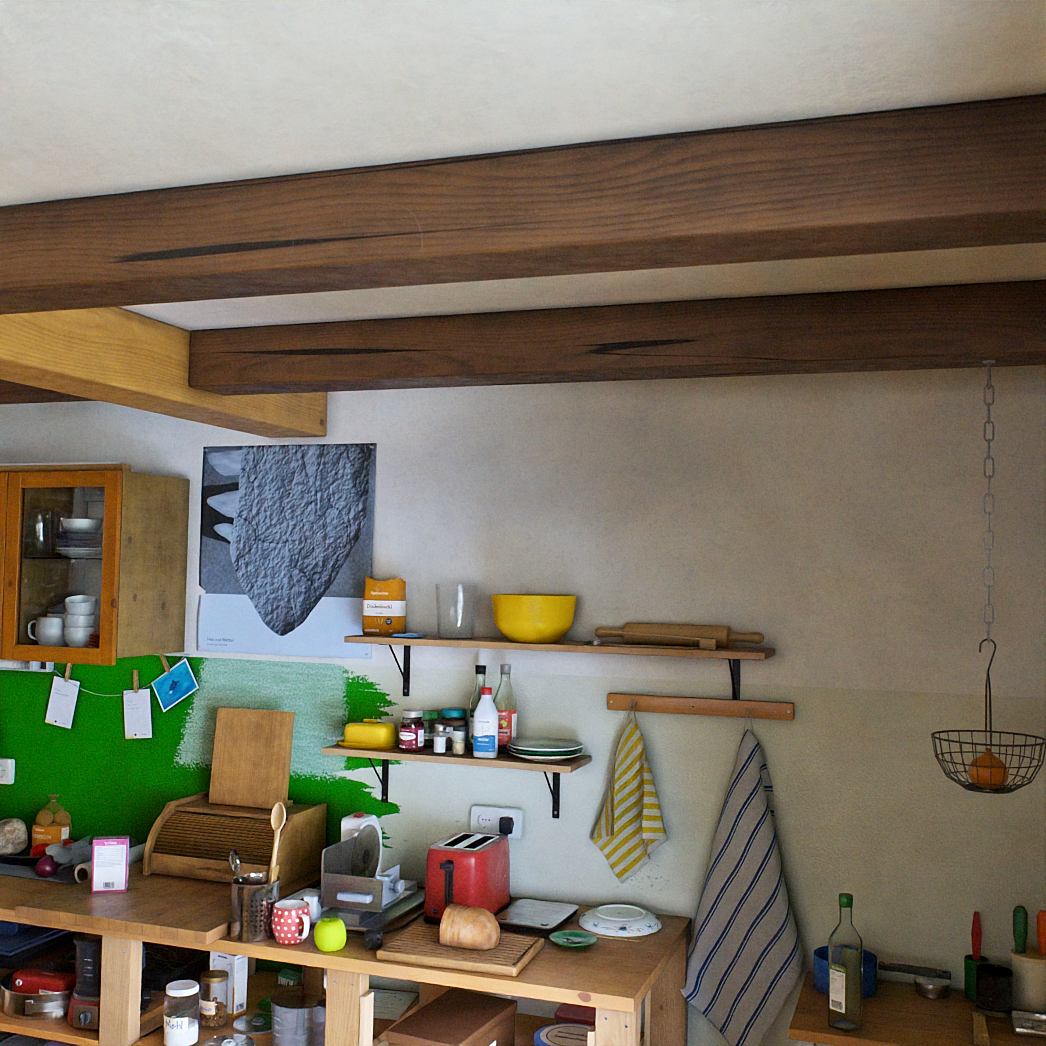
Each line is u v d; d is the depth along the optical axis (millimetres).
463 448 3322
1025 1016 2621
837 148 1438
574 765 2998
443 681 3307
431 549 3339
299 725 3451
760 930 2873
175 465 3639
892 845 2890
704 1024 3019
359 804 3374
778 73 1327
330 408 3469
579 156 1548
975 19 1189
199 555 3594
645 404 3154
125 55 1311
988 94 1372
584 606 3182
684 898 3053
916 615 2899
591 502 3190
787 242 1513
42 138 1571
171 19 1223
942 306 2254
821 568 2980
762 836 2912
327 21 1222
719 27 1218
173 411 2965
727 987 2931
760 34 1232
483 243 1587
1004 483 2847
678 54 1284
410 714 3152
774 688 3004
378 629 3246
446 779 3289
